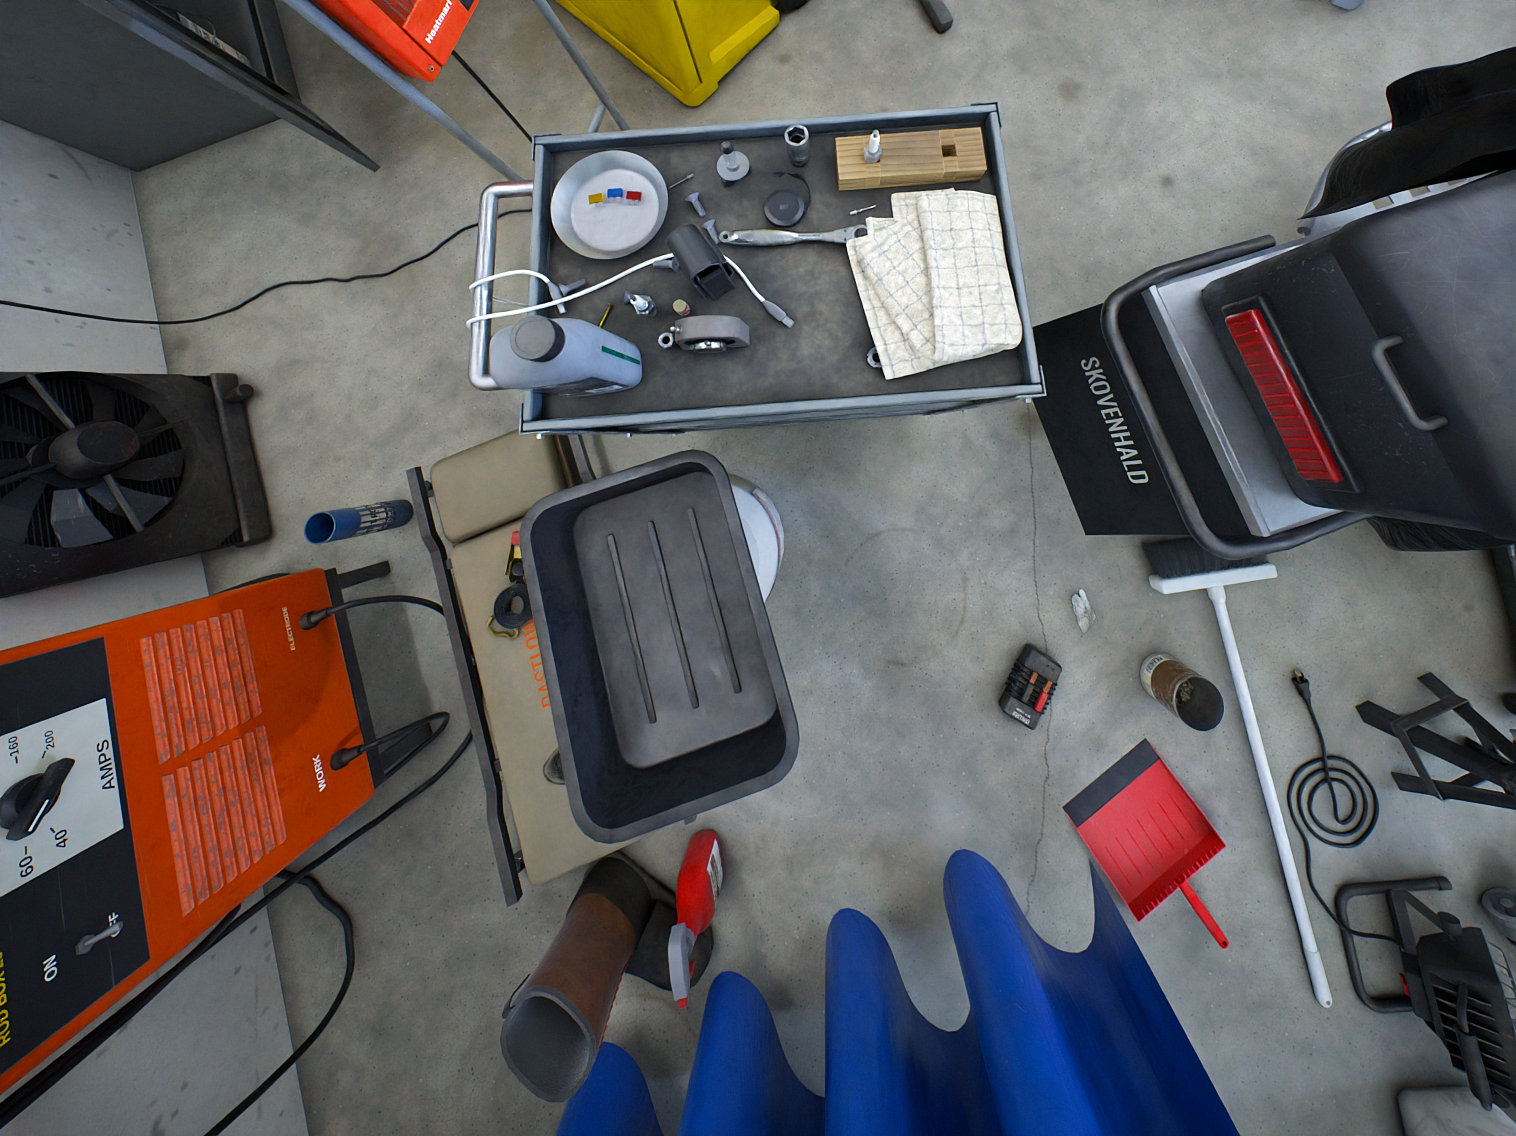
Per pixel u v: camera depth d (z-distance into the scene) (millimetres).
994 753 1324
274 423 1519
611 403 727
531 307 726
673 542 996
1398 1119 1167
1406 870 1263
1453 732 1322
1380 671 1352
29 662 774
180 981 1103
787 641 1383
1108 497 1121
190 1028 1090
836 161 788
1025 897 1261
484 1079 1201
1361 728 1326
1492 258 613
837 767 1322
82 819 759
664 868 1282
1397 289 621
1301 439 776
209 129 1661
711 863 1209
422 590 1420
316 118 1595
